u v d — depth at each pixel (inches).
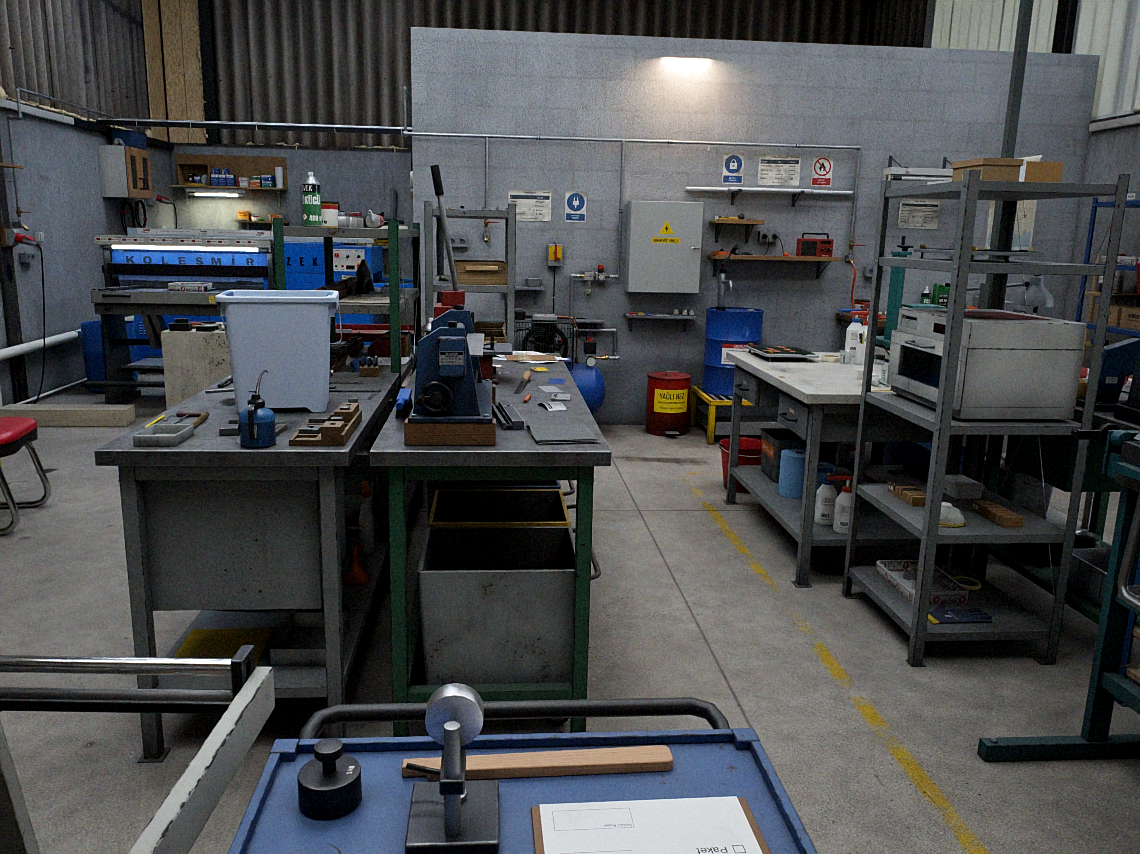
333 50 377.56
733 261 247.27
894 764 93.22
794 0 388.56
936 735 98.85
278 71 379.26
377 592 134.07
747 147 240.88
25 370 261.05
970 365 108.31
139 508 85.62
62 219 285.32
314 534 88.96
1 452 151.75
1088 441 109.60
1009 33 290.93
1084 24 252.56
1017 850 80.49
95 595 130.70
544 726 98.87
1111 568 91.09
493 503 120.44
